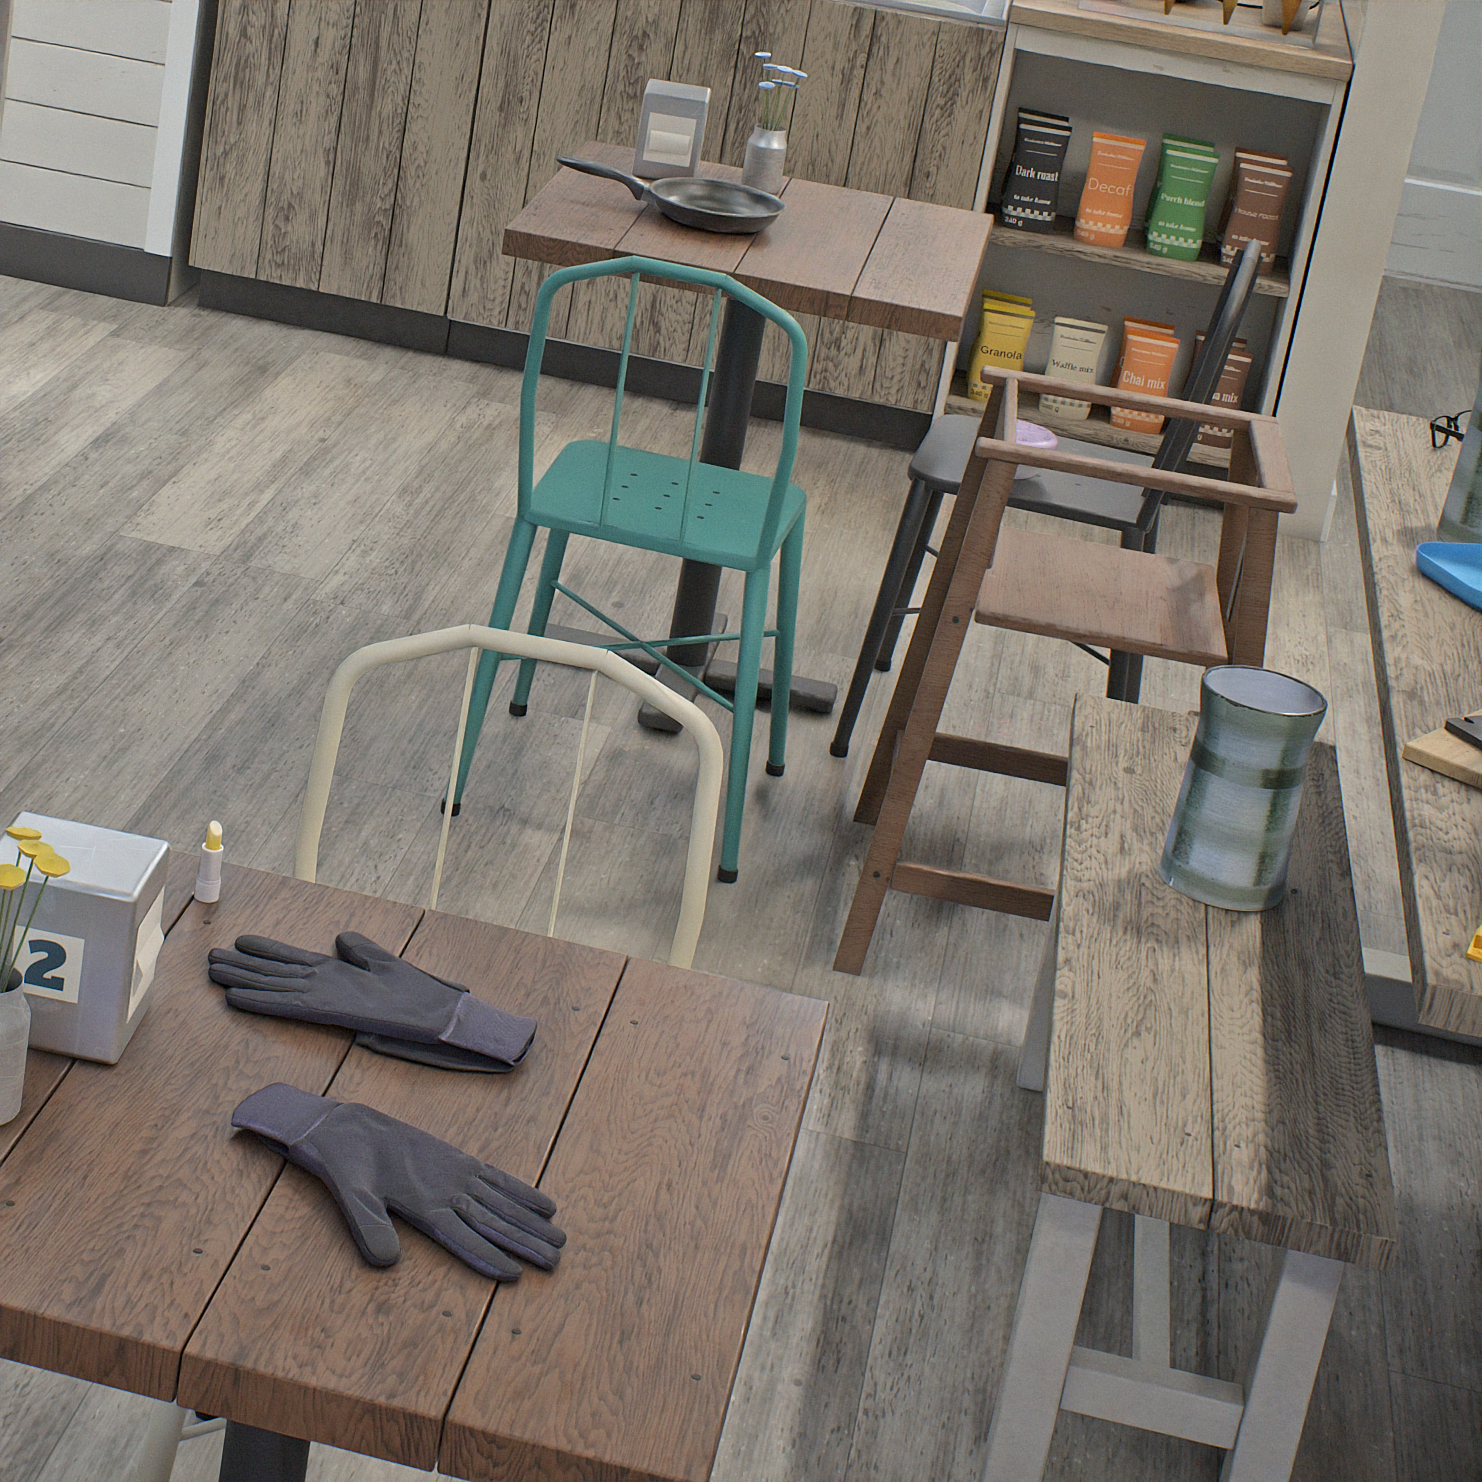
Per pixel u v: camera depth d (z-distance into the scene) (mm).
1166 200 6276
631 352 6516
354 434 6120
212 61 6557
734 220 4812
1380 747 5315
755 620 4425
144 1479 2771
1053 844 4773
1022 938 4461
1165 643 4172
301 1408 1999
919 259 4862
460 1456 1984
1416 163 8438
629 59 6356
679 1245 2198
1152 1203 2963
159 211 6669
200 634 5091
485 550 5622
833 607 5588
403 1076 2363
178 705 4821
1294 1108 3132
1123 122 6449
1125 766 3885
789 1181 3770
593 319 6516
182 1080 2316
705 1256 2190
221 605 5218
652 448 6284
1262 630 4119
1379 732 5378
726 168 5256
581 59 6378
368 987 2445
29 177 6728
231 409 6162
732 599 5559
